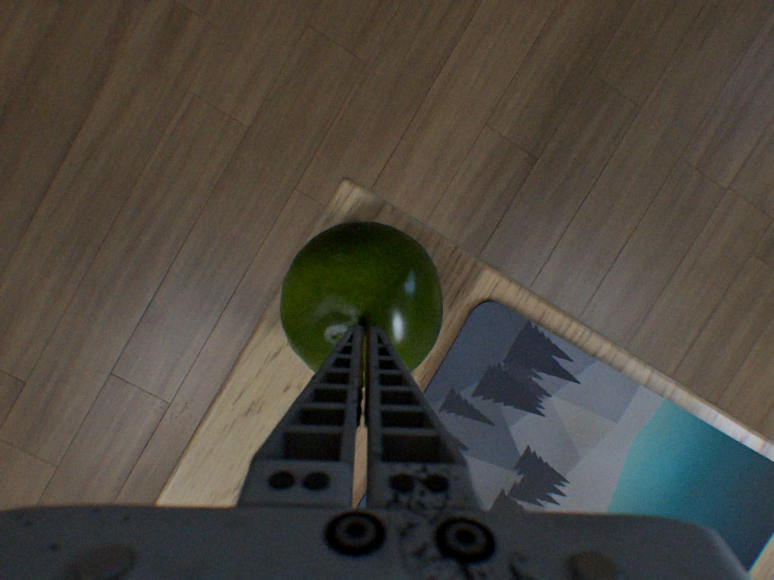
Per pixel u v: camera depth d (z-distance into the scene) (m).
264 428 0.264
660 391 0.283
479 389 0.268
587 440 0.278
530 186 1.220
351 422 0.110
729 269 1.299
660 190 1.253
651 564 0.067
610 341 0.277
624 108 1.217
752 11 1.216
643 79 1.213
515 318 0.265
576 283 1.264
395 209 0.256
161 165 1.134
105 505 0.073
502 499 0.278
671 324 1.303
